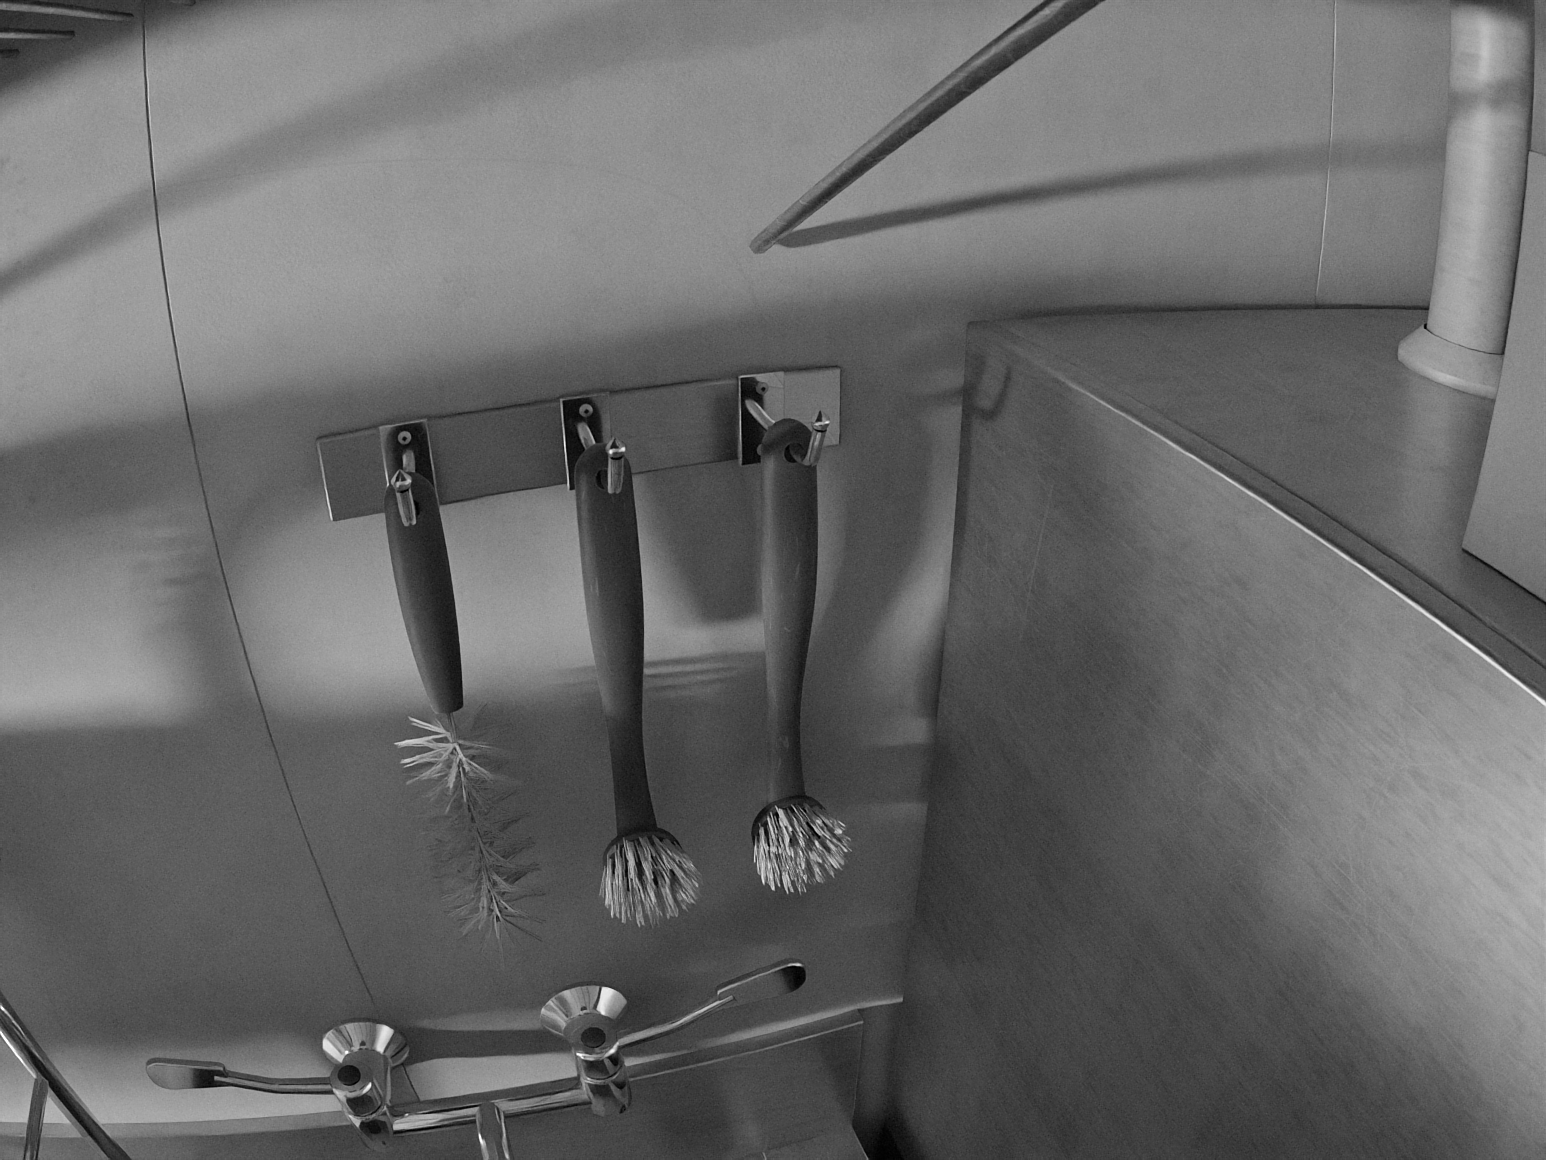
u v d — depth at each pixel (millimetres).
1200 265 525
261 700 468
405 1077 619
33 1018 503
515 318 429
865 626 561
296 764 489
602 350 448
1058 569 442
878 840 641
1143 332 476
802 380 479
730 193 433
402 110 373
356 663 476
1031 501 456
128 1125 566
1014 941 530
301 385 410
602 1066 552
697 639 531
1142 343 458
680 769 566
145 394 386
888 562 547
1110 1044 439
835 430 496
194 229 364
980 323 480
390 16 352
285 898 523
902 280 477
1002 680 508
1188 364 432
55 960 491
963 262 482
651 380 462
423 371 426
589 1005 615
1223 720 345
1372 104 512
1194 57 466
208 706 459
